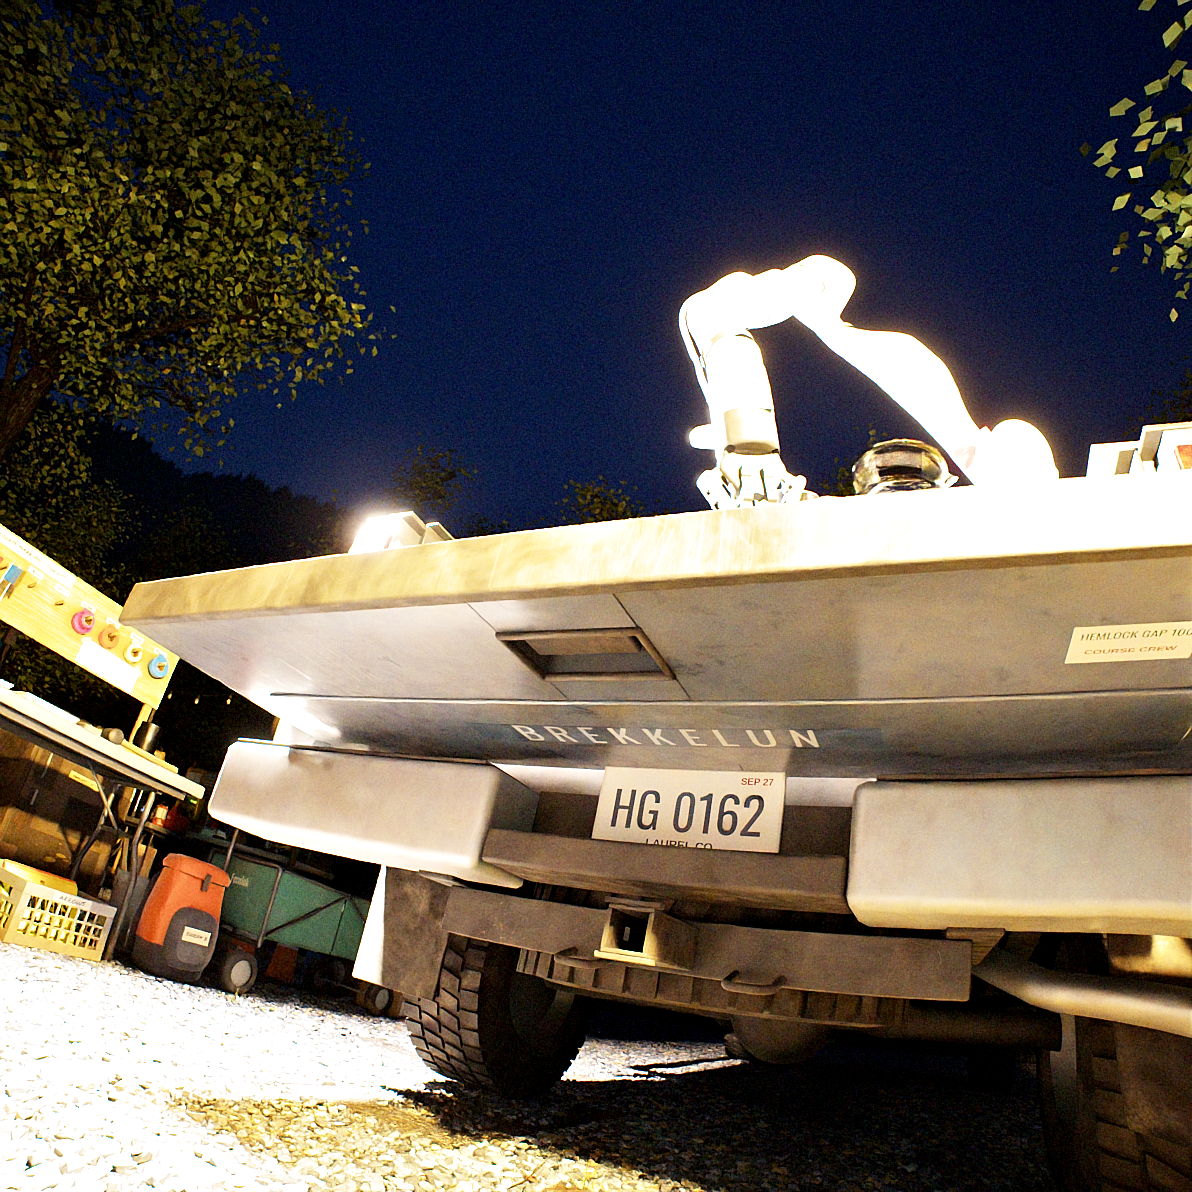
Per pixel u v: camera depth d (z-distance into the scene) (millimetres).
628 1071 3108
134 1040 1341
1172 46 5319
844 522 601
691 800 1117
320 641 978
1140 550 471
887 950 918
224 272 8275
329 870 5216
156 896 2380
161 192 5754
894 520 580
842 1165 1555
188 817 6047
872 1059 6006
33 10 6250
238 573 981
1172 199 3800
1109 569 507
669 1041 5600
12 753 3528
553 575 715
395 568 827
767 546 623
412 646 924
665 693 894
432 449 20576
